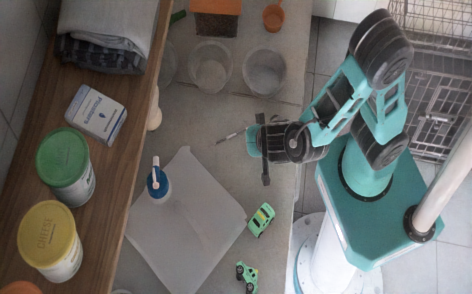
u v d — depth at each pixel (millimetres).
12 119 1117
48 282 1033
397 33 1089
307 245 2351
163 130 1678
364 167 1532
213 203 1542
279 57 1725
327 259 2039
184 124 1688
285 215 1584
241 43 1803
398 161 1649
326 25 2957
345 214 1583
